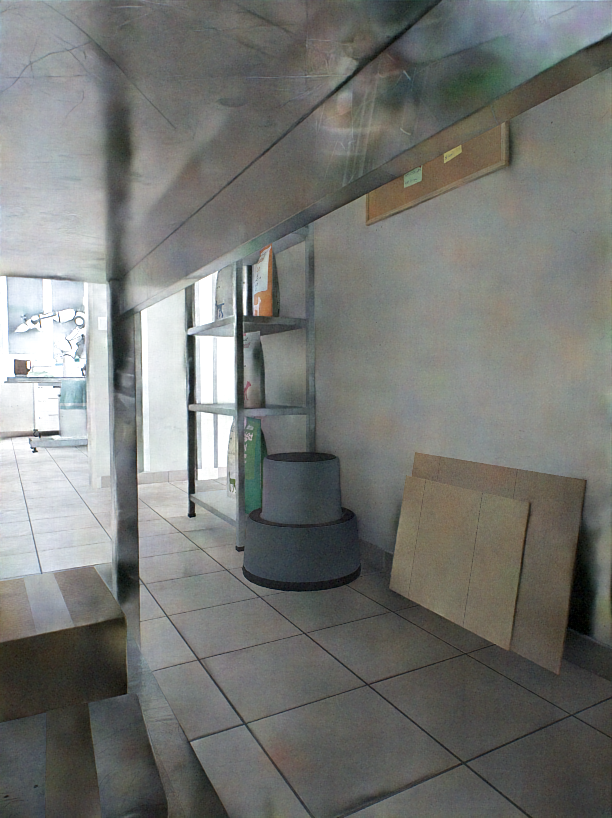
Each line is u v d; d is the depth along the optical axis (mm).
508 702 1199
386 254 1984
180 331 3915
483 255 1590
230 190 489
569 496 1353
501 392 1546
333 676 1308
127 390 956
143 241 691
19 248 724
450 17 251
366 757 1025
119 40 287
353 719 1140
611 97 1250
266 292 2398
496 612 1475
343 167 330
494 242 1554
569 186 1347
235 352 2251
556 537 1366
